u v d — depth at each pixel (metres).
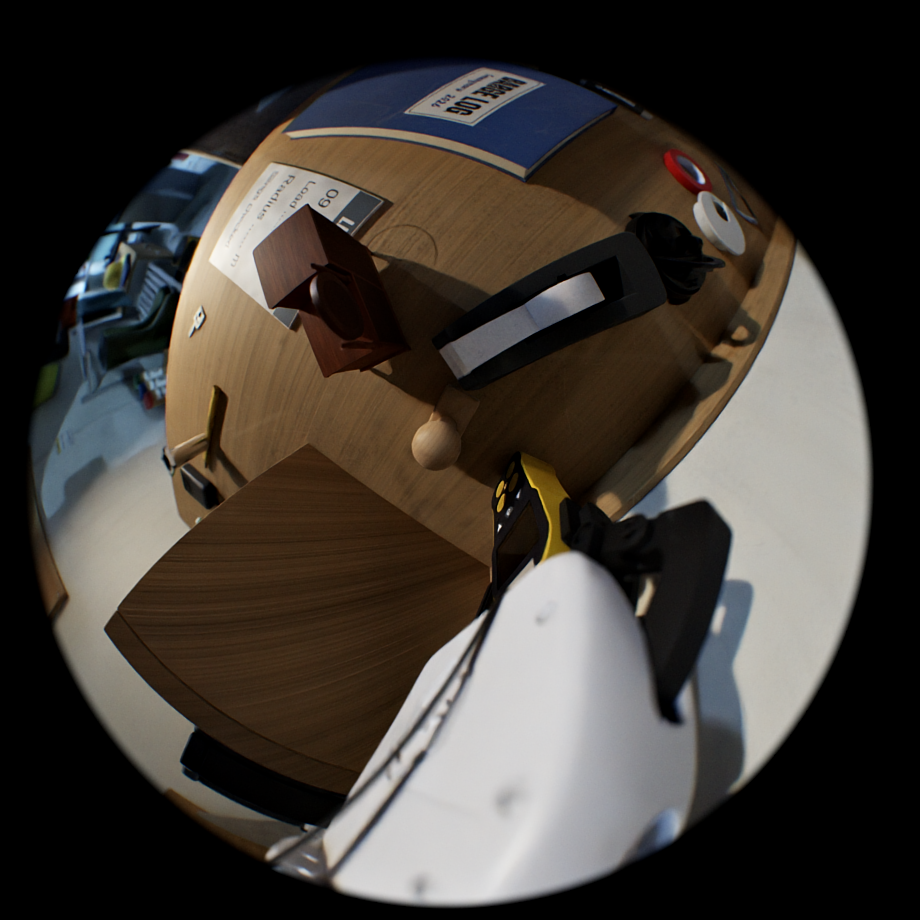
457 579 0.238
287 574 0.136
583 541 0.074
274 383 0.206
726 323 0.106
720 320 0.108
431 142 0.072
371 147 0.075
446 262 0.143
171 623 0.060
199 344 0.183
